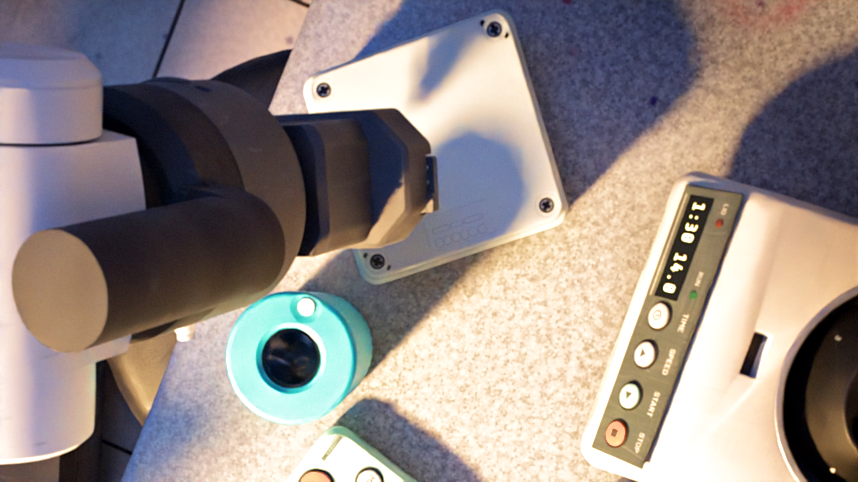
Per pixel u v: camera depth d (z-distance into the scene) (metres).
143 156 0.425
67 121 0.371
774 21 0.678
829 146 0.684
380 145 0.520
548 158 0.646
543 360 0.715
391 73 0.648
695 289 0.630
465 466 0.728
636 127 0.693
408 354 0.723
